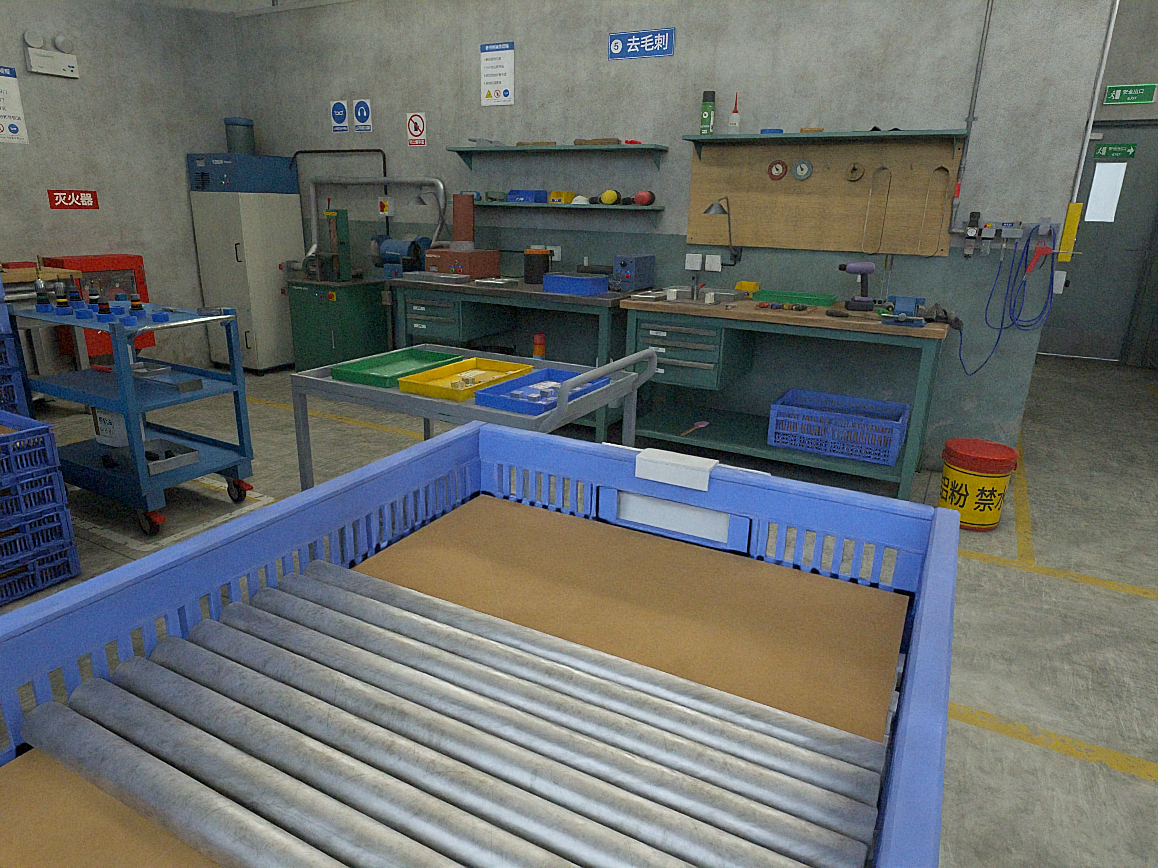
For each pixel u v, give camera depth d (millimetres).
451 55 4620
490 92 4547
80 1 4554
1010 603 2562
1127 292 6697
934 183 3501
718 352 3568
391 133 4997
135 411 2704
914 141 3515
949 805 1684
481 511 624
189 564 412
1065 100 3200
